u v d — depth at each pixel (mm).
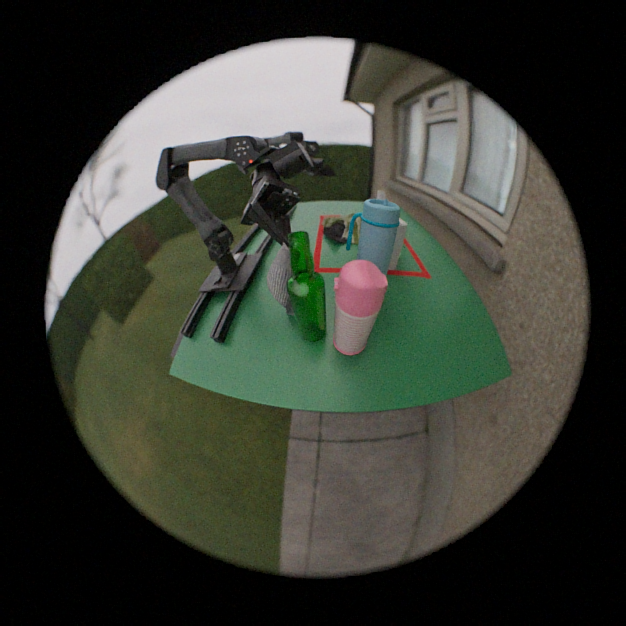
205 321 392
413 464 591
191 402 931
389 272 470
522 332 251
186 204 261
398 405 237
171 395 940
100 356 1033
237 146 168
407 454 654
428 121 441
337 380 282
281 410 945
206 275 2046
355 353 305
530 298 215
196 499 332
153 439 595
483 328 306
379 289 178
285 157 201
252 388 277
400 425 804
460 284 424
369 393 260
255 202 209
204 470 564
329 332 351
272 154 196
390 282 441
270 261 547
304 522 363
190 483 433
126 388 850
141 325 1504
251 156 189
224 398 986
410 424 793
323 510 442
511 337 308
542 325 152
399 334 333
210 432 793
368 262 198
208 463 616
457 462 348
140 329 1454
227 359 318
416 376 267
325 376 289
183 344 344
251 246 645
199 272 2136
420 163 855
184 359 315
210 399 969
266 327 369
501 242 374
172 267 2478
